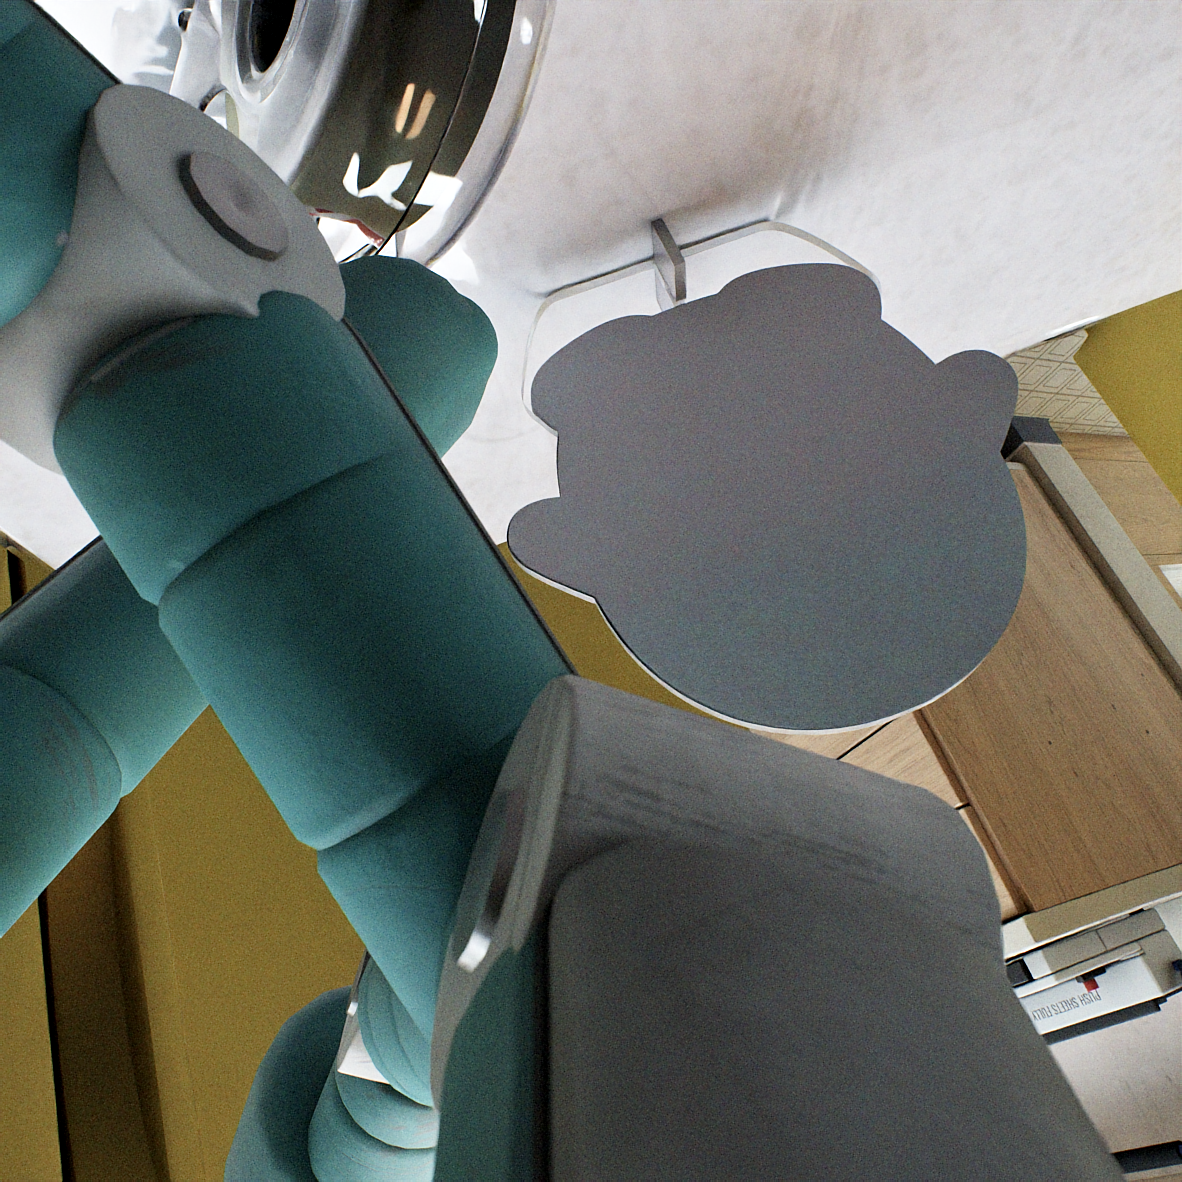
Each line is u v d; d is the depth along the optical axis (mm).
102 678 65
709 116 225
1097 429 2174
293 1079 87
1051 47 241
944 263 298
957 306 319
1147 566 1882
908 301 308
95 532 276
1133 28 245
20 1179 414
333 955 539
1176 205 312
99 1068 490
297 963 528
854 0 212
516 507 334
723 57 214
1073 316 347
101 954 520
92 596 68
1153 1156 1362
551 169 224
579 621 791
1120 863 1396
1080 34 241
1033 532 1818
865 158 252
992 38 233
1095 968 1466
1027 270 315
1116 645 1718
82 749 62
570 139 218
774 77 222
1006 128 259
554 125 214
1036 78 248
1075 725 1536
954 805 1353
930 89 240
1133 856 1417
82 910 522
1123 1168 1399
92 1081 485
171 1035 468
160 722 68
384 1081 73
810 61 222
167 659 69
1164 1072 1773
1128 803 1482
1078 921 1296
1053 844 1360
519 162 219
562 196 231
